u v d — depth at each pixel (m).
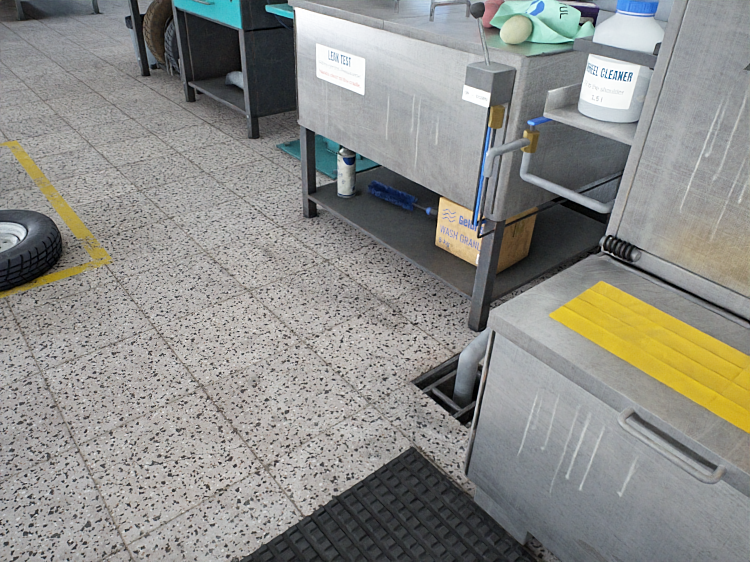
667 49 0.853
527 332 0.847
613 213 1.016
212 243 2.005
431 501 1.169
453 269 1.731
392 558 1.067
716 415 0.719
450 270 1.726
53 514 1.119
